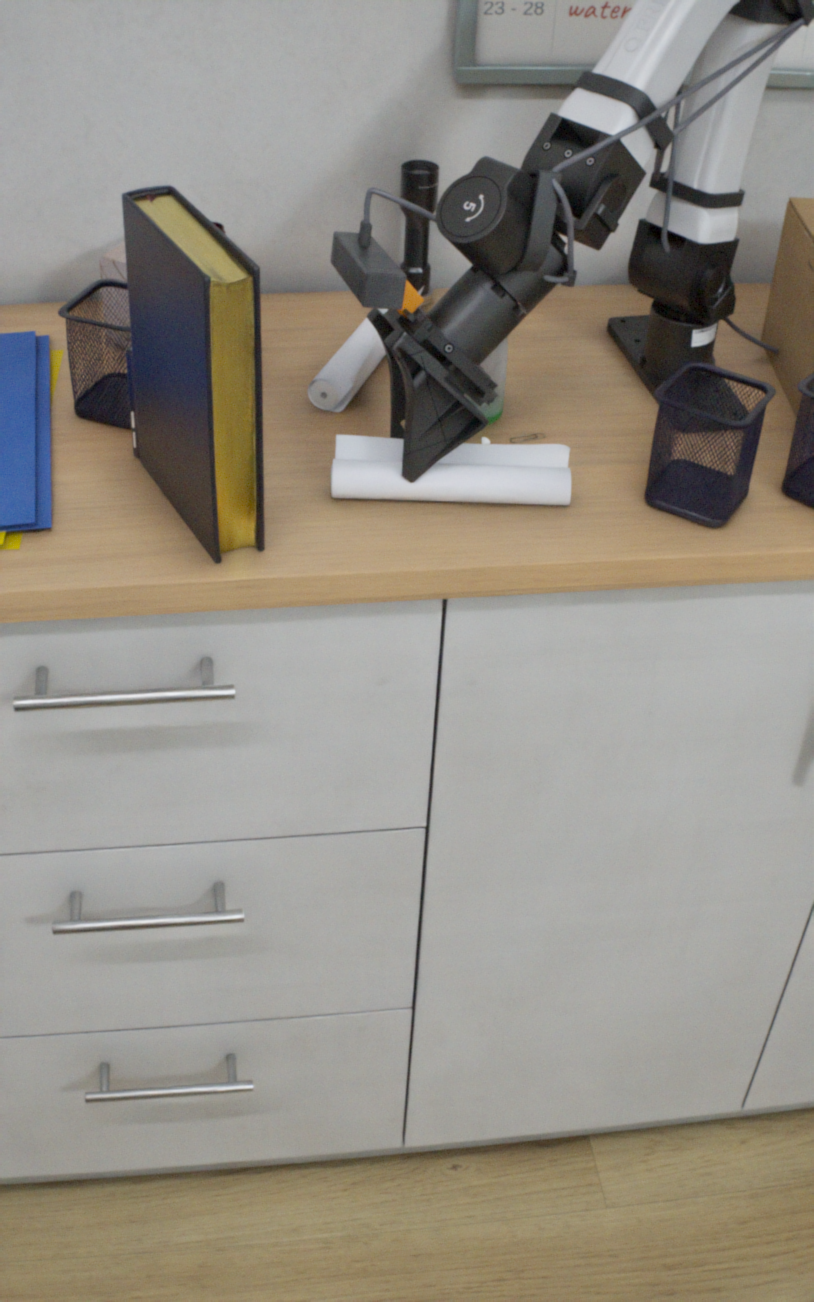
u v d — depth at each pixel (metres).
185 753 1.238
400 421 1.196
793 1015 1.600
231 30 1.318
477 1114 1.643
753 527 1.188
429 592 1.146
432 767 1.295
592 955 1.481
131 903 1.348
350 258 1.094
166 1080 1.530
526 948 1.460
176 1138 1.602
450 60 1.361
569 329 1.435
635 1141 1.773
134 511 1.179
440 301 1.135
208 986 1.438
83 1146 1.593
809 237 1.278
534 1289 1.621
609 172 1.095
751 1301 1.611
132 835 1.292
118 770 1.241
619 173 1.104
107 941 1.378
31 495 1.172
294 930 1.399
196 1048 1.500
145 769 1.244
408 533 1.167
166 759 1.240
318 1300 1.605
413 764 1.279
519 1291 1.619
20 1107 1.533
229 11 1.307
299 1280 1.623
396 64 1.357
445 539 1.162
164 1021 1.465
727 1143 1.772
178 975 1.422
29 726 1.198
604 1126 1.694
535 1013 1.532
